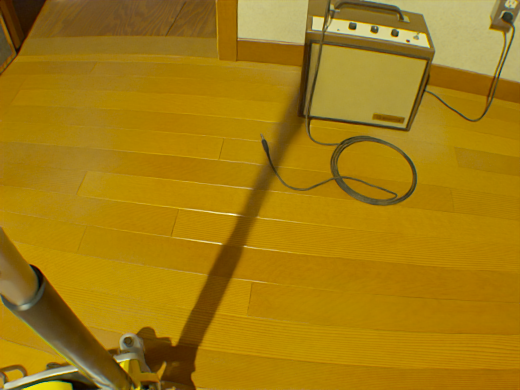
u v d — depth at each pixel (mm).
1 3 1348
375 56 1032
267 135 1208
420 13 1188
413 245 1004
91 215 1032
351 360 835
